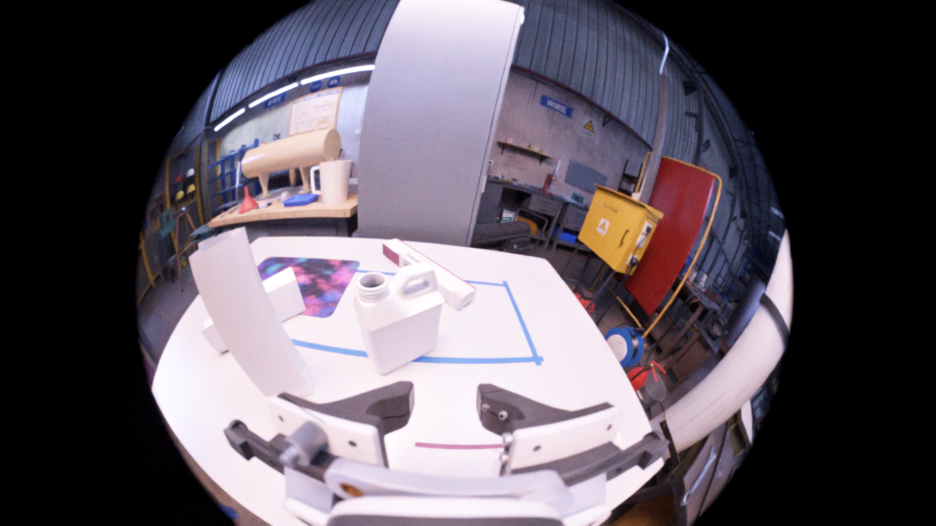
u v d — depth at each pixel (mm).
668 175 943
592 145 2425
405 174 596
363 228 695
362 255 547
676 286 1627
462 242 778
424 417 243
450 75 386
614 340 1141
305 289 382
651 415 838
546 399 292
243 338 120
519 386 309
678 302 2827
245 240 103
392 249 521
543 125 2280
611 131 2193
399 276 237
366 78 1552
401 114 461
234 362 186
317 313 339
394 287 235
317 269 449
